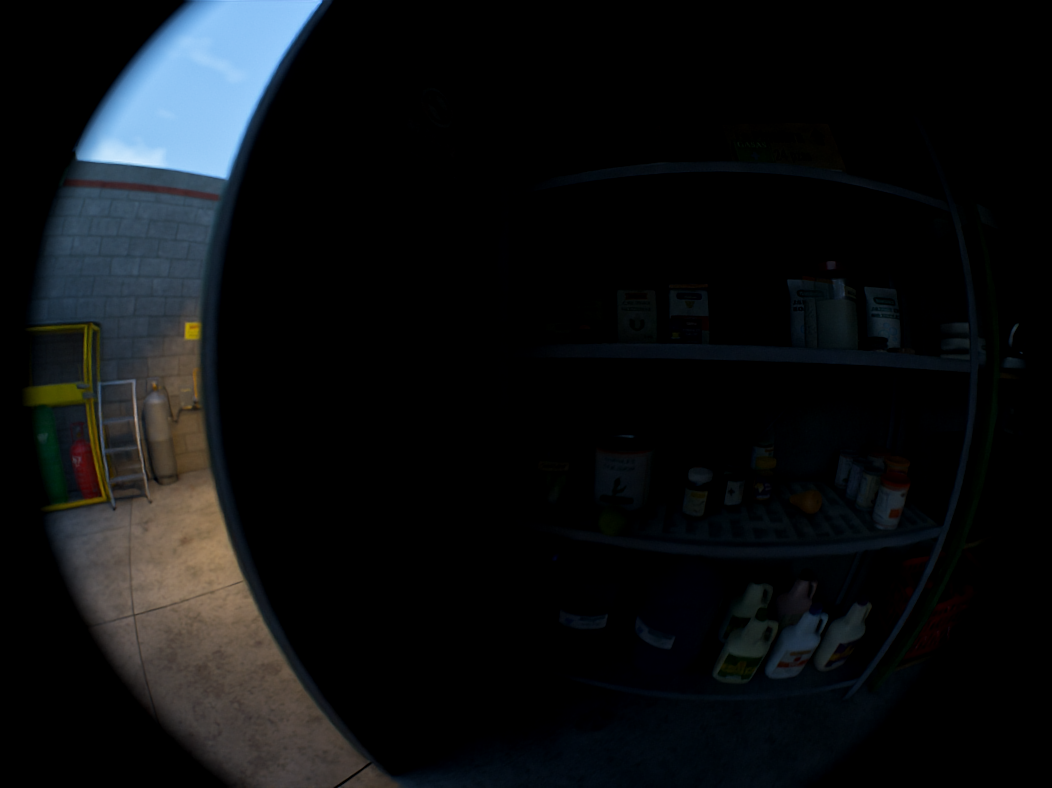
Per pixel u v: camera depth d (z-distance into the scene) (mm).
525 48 910
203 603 724
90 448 846
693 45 790
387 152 475
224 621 699
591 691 750
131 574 537
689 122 890
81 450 722
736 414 930
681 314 827
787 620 647
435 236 620
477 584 774
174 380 1970
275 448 348
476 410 775
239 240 279
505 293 764
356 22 300
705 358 582
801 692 393
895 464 481
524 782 382
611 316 1104
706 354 581
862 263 658
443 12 482
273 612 294
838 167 444
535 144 1015
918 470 542
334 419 440
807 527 539
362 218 457
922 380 545
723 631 767
